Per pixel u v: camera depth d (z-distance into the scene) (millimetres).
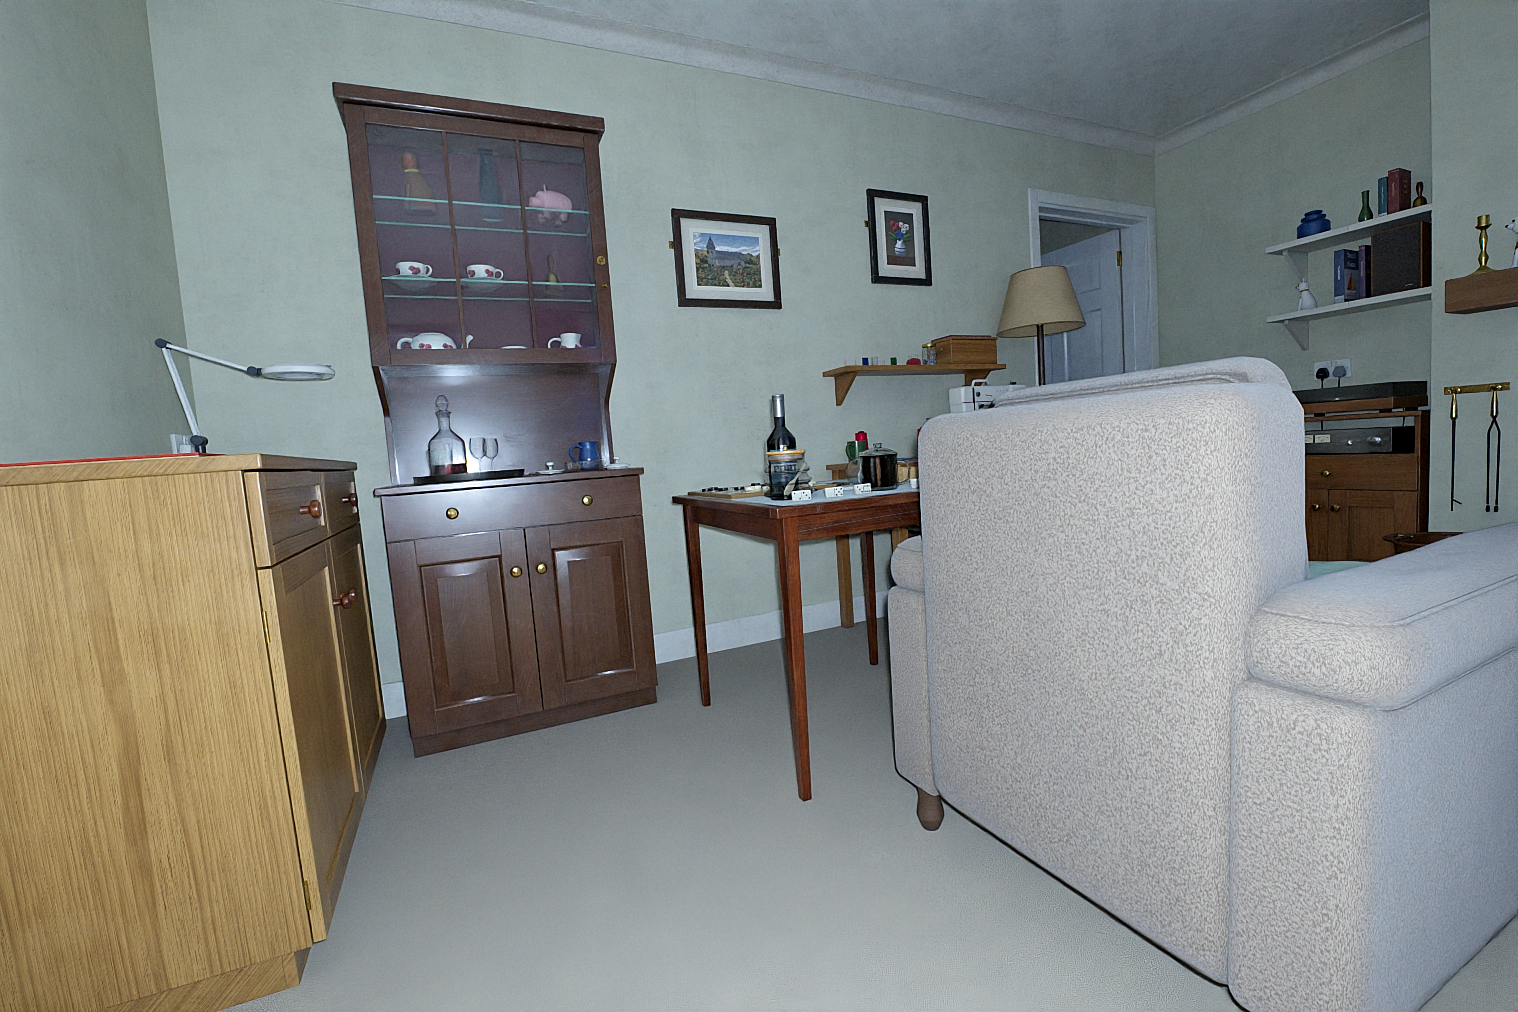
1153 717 809
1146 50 2753
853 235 2887
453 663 1867
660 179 2510
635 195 2472
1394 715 645
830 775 1611
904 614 1280
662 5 2282
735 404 2689
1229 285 3426
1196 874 781
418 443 2177
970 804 1148
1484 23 2206
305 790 1031
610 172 2429
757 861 1292
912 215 3000
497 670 1919
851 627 2891
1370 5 2507
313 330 2061
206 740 963
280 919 1013
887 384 3003
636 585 2083
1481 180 2263
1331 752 644
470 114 1949
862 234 2907
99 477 889
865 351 2944
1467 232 2312
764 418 2748
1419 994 708
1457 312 2271
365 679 1715
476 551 1878
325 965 1082
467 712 1888
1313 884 668
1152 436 779
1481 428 2335
